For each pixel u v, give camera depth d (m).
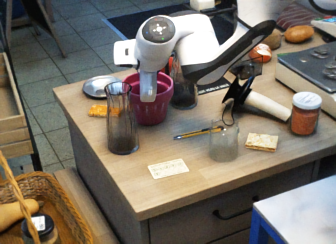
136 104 1.445
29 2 3.657
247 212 1.462
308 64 1.599
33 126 3.055
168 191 1.287
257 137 1.434
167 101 1.482
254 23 1.063
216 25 4.116
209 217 1.399
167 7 4.435
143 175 1.338
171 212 1.319
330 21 1.895
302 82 1.581
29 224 1.294
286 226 1.233
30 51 3.844
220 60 1.142
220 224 1.439
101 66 3.627
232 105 1.494
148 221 1.304
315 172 1.496
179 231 1.377
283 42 1.932
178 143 1.445
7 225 1.565
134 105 1.465
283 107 1.496
